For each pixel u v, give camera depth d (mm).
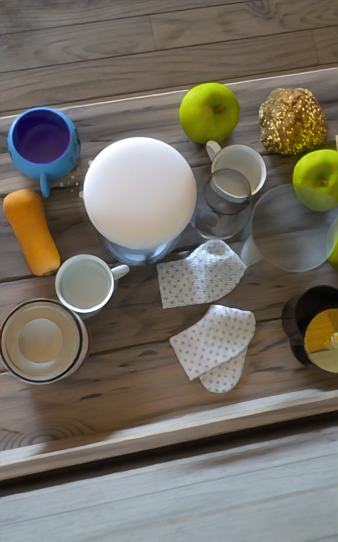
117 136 886
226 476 572
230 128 827
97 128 886
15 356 698
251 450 681
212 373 833
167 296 847
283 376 843
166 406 824
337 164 799
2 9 1874
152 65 1877
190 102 811
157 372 831
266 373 842
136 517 489
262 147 899
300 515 415
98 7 1898
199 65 1888
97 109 891
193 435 704
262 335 851
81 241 855
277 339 851
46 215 858
